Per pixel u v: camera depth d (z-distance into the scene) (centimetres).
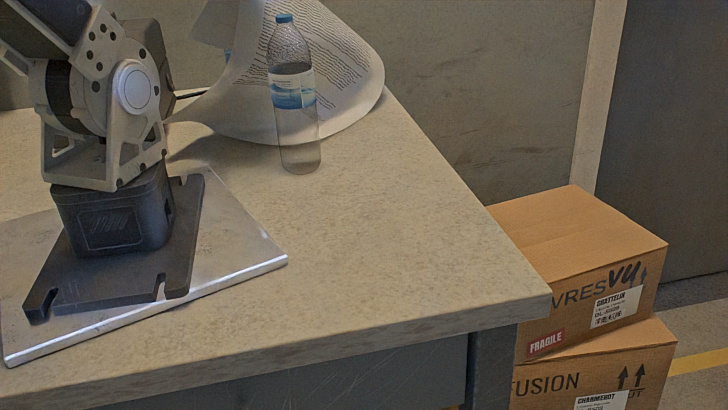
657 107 151.4
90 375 41.6
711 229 177.9
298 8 71.9
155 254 50.8
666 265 181.4
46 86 45.5
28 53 44.2
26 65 45.9
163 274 48.6
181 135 79.7
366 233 55.9
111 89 45.6
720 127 159.2
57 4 39.9
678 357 158.6
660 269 98.2
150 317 46.7
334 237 55.5
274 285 49.5
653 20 138.8
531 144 117.5
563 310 93.4
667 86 148.8
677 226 174.1
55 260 50.8
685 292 181.7
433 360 53.6
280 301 47.6
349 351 45.3
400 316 45.3
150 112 49.9
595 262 92.6
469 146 114.6
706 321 170.1
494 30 103.9
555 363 97.5
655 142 156.8
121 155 51.0
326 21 75.6
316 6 74.8
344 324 44.8
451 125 111.4
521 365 96.8
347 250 53.5
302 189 64.3
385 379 53.5
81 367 42.3
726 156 164.8
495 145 115.8
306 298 47.8
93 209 48.5
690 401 145.7
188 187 61.5
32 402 41.0
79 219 48.9
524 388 99.6
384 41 100.5
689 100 152.5
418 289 48.1
